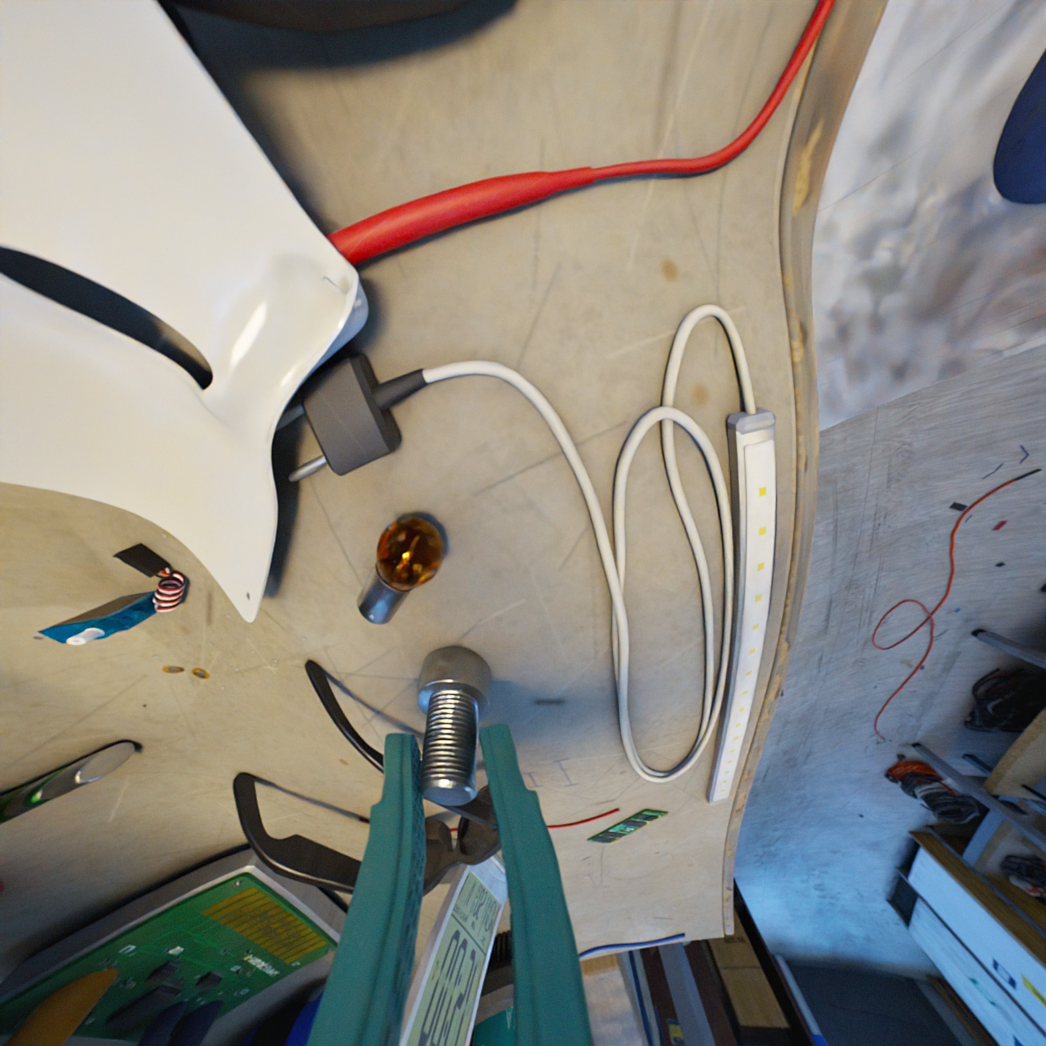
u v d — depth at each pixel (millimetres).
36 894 223
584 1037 61
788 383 129
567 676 176
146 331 104
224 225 77
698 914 394
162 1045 268
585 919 377
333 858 200
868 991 3170
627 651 163
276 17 78
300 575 146
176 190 75
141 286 82
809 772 1887
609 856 298
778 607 173
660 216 104
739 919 2569
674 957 1604
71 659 156
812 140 98
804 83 95
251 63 85
